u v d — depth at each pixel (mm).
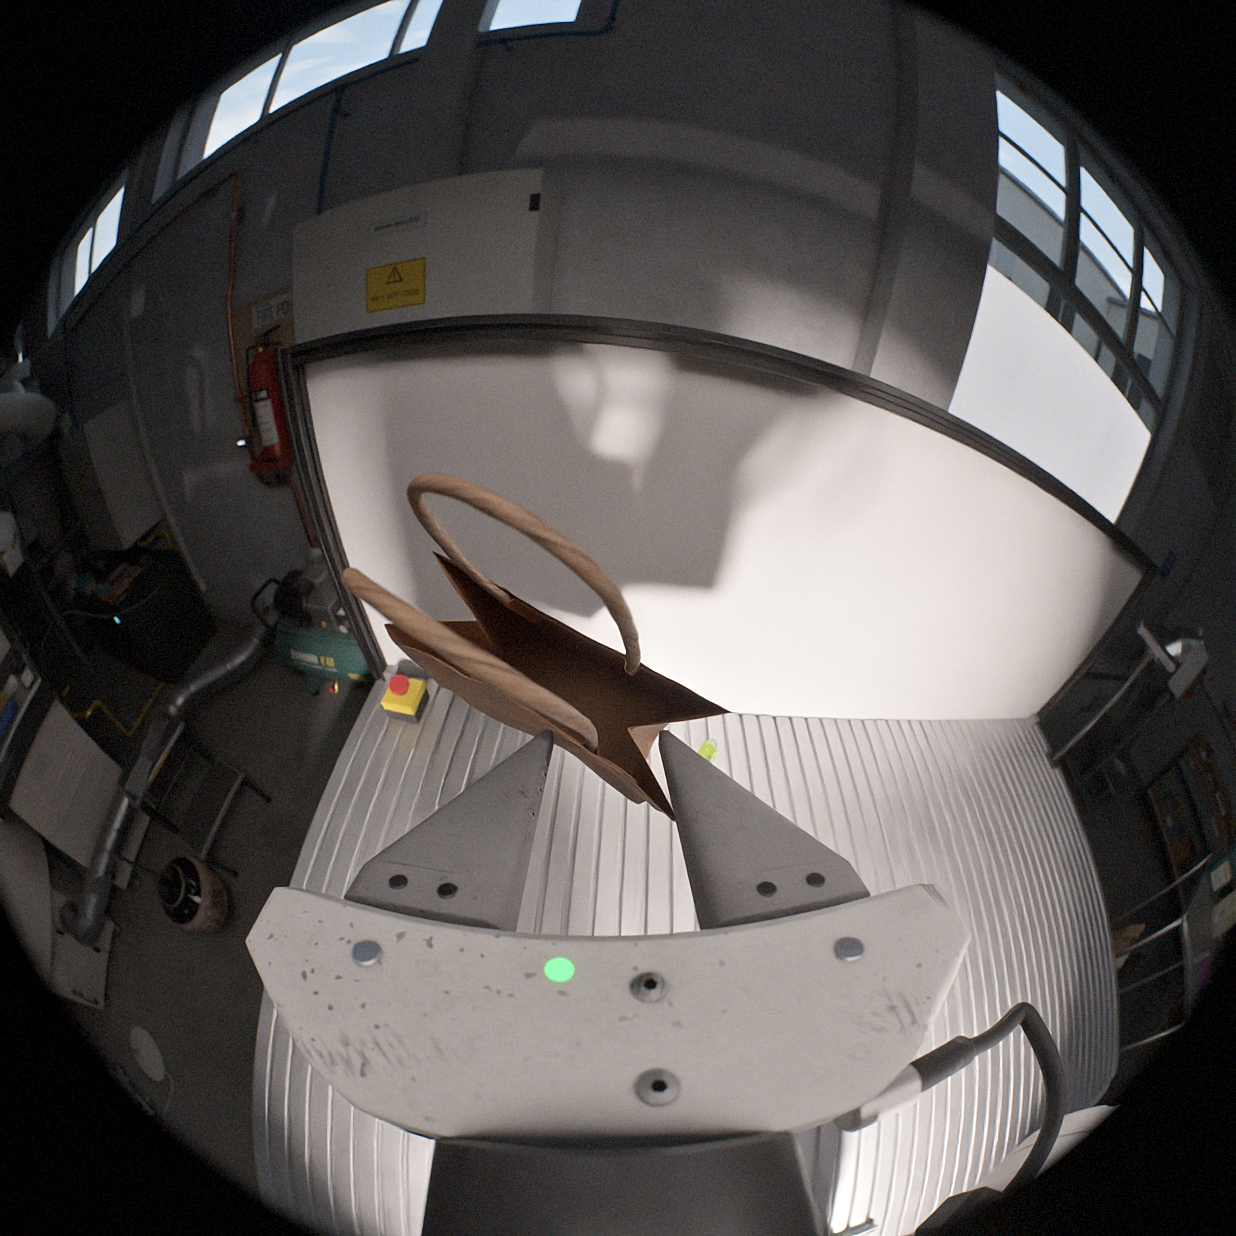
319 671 1321
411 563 581
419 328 327
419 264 583
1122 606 532
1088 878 431
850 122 353
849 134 387
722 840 92
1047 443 985
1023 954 358
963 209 397
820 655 684
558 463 474
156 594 1114
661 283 795
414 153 424
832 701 776
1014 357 807
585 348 377
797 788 683
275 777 1159
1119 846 991
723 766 710
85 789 405
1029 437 996
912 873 545
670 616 636
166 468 996
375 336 331
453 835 89
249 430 933
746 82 321
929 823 622
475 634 171
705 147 506
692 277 778
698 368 388
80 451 502
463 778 630
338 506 508
